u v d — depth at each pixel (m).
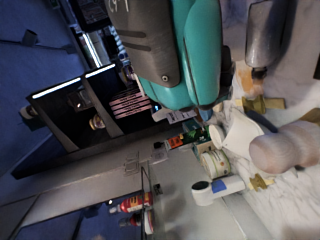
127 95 0.877
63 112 1.000
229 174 0.531
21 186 0.945
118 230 0.491
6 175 1.151
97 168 0.871
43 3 2.646
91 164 0.927
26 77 1.742
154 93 0.083
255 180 0.339
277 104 0.218
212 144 0.577
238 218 0.422
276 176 0.261
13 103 1.476
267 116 0.252
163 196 0.577
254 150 0.164
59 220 0.597
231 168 0.494
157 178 0.668
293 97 0.194
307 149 0.144
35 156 1.020
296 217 0.260
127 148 0.967
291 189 0.251
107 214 0.557
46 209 0.701
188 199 0.536
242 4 0.227
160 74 0.063
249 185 0.392
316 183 0.201
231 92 0.085
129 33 0.055
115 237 0.474
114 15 0.054
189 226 0.456
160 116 0.726
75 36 3.392
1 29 1.595
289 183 0.251
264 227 0.386
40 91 0.830
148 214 0.427
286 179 0.255
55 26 2.817
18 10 1.950
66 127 0.981
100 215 0.562
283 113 0.217
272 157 0.146
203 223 0.452
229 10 0.259
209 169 0.505
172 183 0.619
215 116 0.488
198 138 0.545
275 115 0.233
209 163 0.499
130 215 0.526
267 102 0.236
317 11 0.138
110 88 1.239
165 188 0.607
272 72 0.213
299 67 0.174
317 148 0.140
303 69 0.170
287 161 0.142
